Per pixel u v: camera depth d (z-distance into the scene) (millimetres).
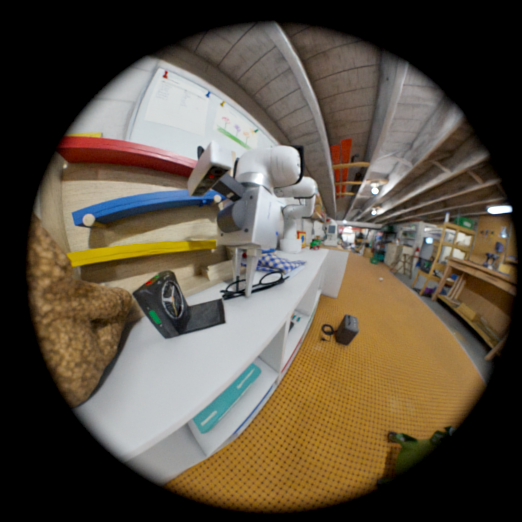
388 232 2503
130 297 76
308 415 218
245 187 127
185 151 158
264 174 120
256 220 111
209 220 226
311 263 359
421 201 563
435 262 555
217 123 170
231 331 102
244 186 126
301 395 329
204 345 79
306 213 451
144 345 53
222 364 64
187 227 185
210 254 252
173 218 153
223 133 211
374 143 273
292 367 508
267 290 194
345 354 522
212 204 201
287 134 503
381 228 2865
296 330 457
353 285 1503
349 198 1788
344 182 937
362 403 188
